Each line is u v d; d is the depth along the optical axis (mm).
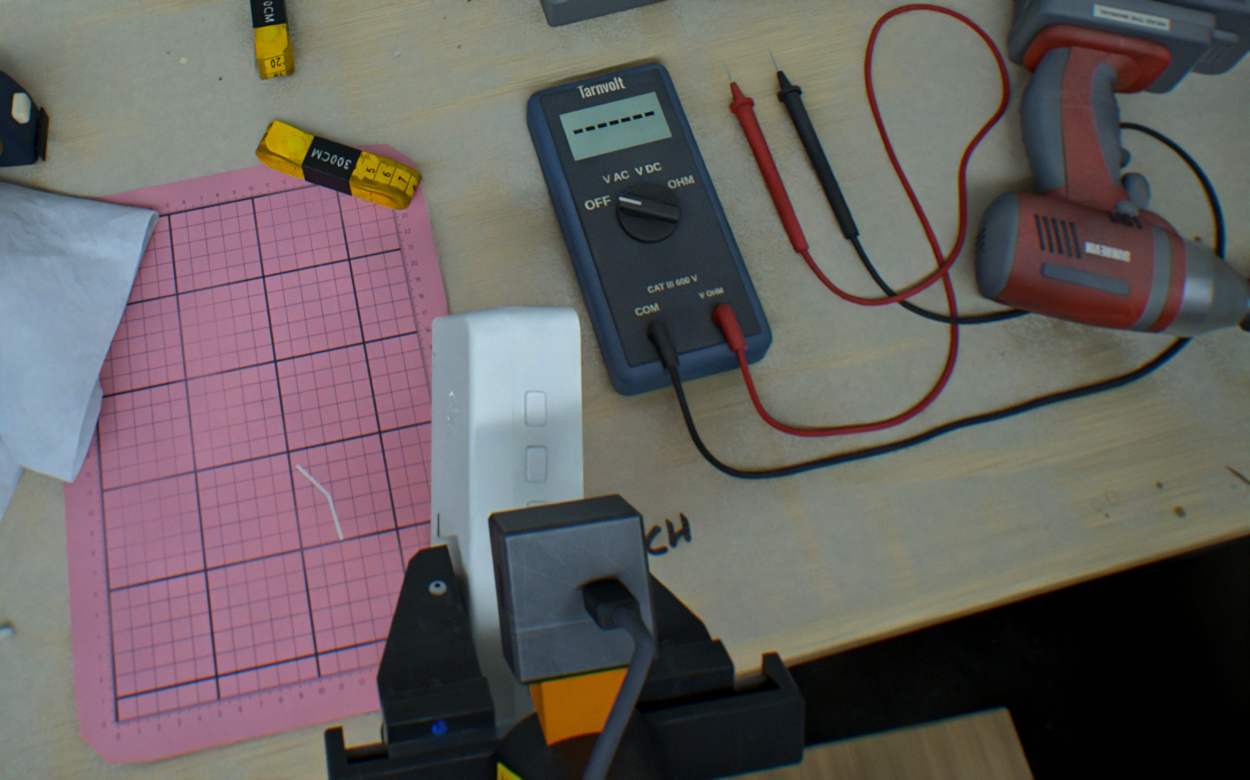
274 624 681
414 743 418
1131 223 710
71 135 837
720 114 824
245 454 726
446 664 447
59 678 676
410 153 820
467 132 825
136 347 760
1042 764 1412
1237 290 704
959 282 762
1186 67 781
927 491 704
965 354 740
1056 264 706
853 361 741
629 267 736
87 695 668
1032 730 1429
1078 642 1471
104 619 686
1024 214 720
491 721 422
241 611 685
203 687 668
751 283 734
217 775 650
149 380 750
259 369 751
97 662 676
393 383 743
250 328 763
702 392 736
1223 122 806
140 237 769
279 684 667
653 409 732
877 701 1450
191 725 659
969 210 784
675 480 712
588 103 790
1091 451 710
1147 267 702
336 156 793
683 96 831
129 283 755
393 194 778
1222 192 782
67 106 848
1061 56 777
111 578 696
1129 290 700
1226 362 731
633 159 770
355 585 689
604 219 751
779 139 813
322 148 797
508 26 864
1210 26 760
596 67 845
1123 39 766
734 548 693
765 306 759
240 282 778
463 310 767
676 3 867
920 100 823
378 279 775
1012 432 717
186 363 754
